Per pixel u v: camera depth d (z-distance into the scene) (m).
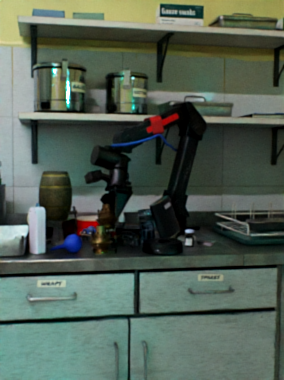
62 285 1.418
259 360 1.546
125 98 1.806
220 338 1.518
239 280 1.516
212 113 1.868
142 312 1.467
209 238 1.781
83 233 1.683
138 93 1.818
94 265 1.427
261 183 2.130
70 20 1.739
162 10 1.862
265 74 2.100
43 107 1.738
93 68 1.967
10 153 1.931
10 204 1.943
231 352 1.527
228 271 1.508
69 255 1.463
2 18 1.901
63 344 1.430
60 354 1.430
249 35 1.867
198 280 1.492
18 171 1.941
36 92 1.776
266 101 2.109
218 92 2.068
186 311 1.494
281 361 1.583
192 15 1.879
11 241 1.431
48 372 1.427
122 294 1.452
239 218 2.105
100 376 1.456
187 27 1.817
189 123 1.707
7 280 1.389
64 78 1.738
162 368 1.490
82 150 1.981
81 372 1.445
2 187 1.819
